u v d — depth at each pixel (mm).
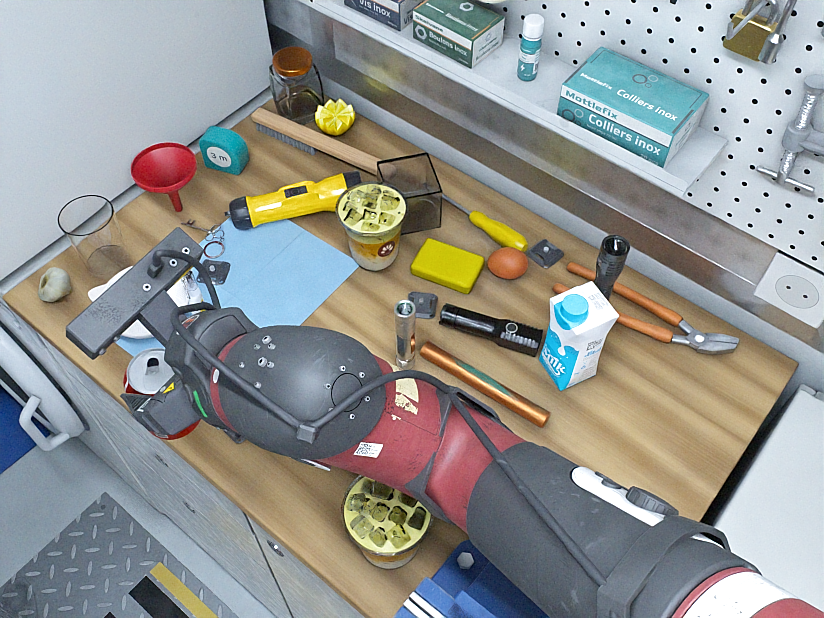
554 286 1099
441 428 594
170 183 1169
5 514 1869
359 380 544
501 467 508
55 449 1963
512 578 517
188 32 1154
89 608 1745
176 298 1089
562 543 451
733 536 915
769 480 954
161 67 1149
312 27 1254
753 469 963
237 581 1777
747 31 749
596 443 976
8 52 953
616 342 1060
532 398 1013
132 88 1128
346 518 813
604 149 855
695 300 1094
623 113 819
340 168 1246
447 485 592
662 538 434
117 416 1225
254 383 547
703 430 985
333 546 906
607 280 945
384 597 873
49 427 1665
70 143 1094
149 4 1076
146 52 1114
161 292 657
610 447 973
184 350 608
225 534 1311
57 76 1023
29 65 984
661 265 1093
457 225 1178
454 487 586
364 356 559
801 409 1008
